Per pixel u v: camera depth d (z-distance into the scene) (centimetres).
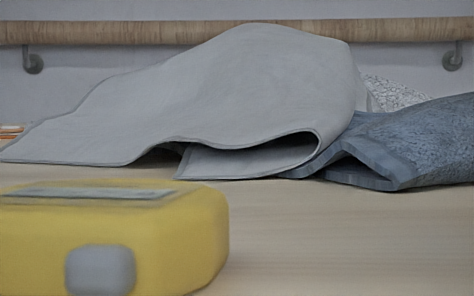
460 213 33.2
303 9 192.3
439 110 41.9
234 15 192.8
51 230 20.4
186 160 46.7
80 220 20.4
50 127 55.7
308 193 38.4
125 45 194.2
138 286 20.1
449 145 39.1
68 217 20.5
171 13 193.1
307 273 24.1
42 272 20.5
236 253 26.7
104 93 59.7
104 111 57.6
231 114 50.2
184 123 50.8
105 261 19.2
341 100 51.3
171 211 21.1
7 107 196.5
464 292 22.2
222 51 57.0
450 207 34.5
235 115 49.7
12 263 20.7
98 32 185.5
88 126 56.1
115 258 19.2
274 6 192.4
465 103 42.4
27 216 20.7
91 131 55.3
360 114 57.0
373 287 22.7
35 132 55.1
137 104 56.9
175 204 21.8
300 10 192.4
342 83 54.5
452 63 191.0
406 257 26.0
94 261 19.3
